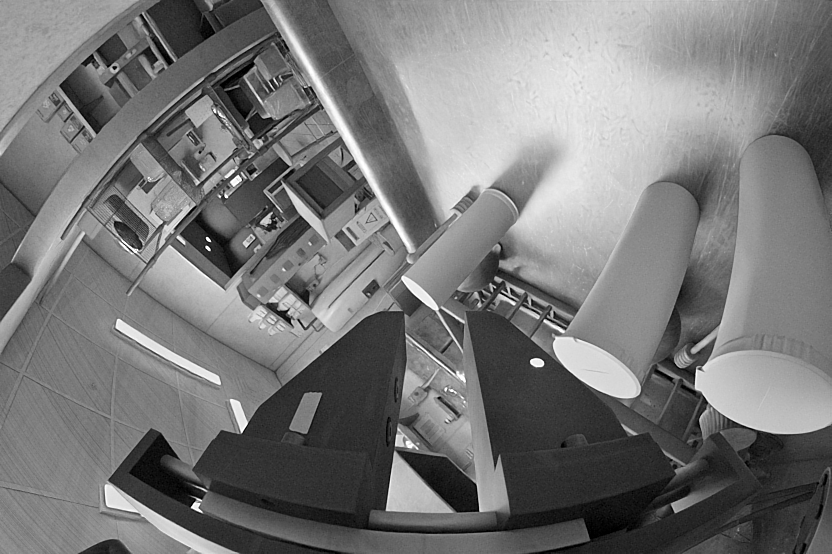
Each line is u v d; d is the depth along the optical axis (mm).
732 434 135
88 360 1094
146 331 1985
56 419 614
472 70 197
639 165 157
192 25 1440
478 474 67
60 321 996
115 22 119
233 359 3253
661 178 149
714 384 61
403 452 886
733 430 133
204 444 1632
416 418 2993
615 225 212
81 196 629
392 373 82
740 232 75
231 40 802
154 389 1583
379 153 354
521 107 196
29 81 74
